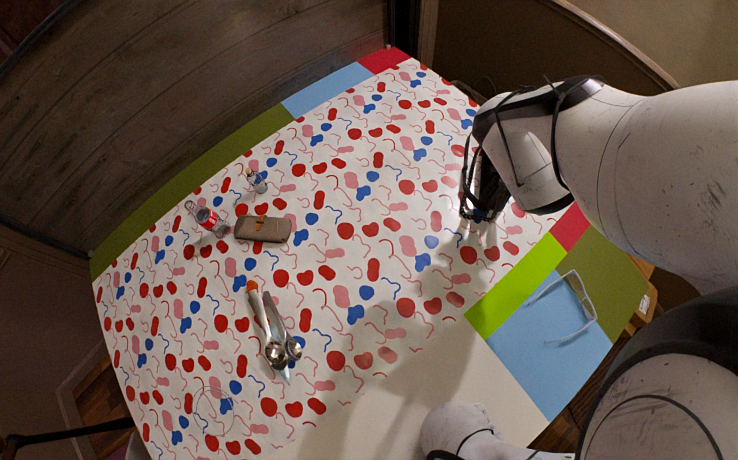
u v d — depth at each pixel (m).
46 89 0.353
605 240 0.658
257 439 0.550
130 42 0.440
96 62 0.411
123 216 0.779
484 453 0.323
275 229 0.704
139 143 0.654
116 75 0.471
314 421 0.563
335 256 0.697
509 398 0.550
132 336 0.649
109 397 1.279
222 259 0.715
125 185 0.710
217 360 0.621
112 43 0.409
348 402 0.576
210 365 0.617
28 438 0.453
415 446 0.531
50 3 0.318
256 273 0.695
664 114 0.085
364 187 0.759
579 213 0.692
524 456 0.268
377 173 0.772
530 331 0.599
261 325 0.617
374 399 0.576
